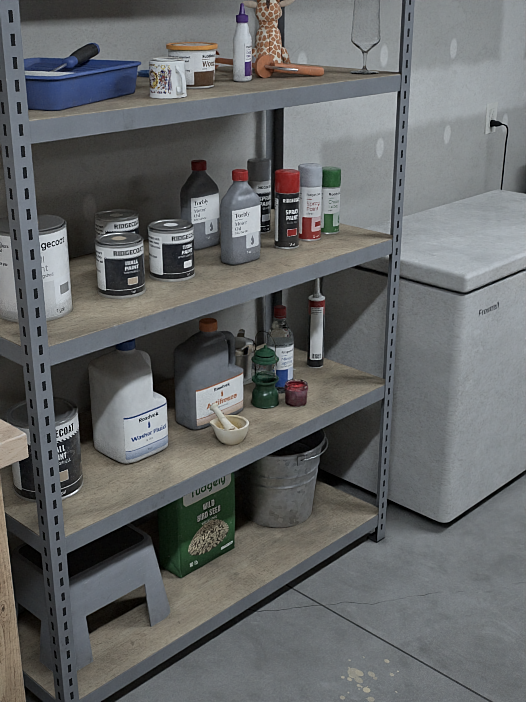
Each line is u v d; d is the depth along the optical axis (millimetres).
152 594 2400
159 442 2347
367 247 2518
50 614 2069
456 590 2716
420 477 2976
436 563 2839
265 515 2823
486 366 2884
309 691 2338
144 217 2605
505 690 2340
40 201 2354
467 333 2750
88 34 2330
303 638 2522
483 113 3688
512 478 3220
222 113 2026
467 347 2771
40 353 1842
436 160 3541
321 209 2615
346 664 2428
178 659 2446
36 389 1858
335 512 2917
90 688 2205
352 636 2530
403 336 2876
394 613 2620
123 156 2501
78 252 2476
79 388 2595
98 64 2086
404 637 2526
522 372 3069
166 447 2388
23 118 1686
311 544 2755
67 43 2295
